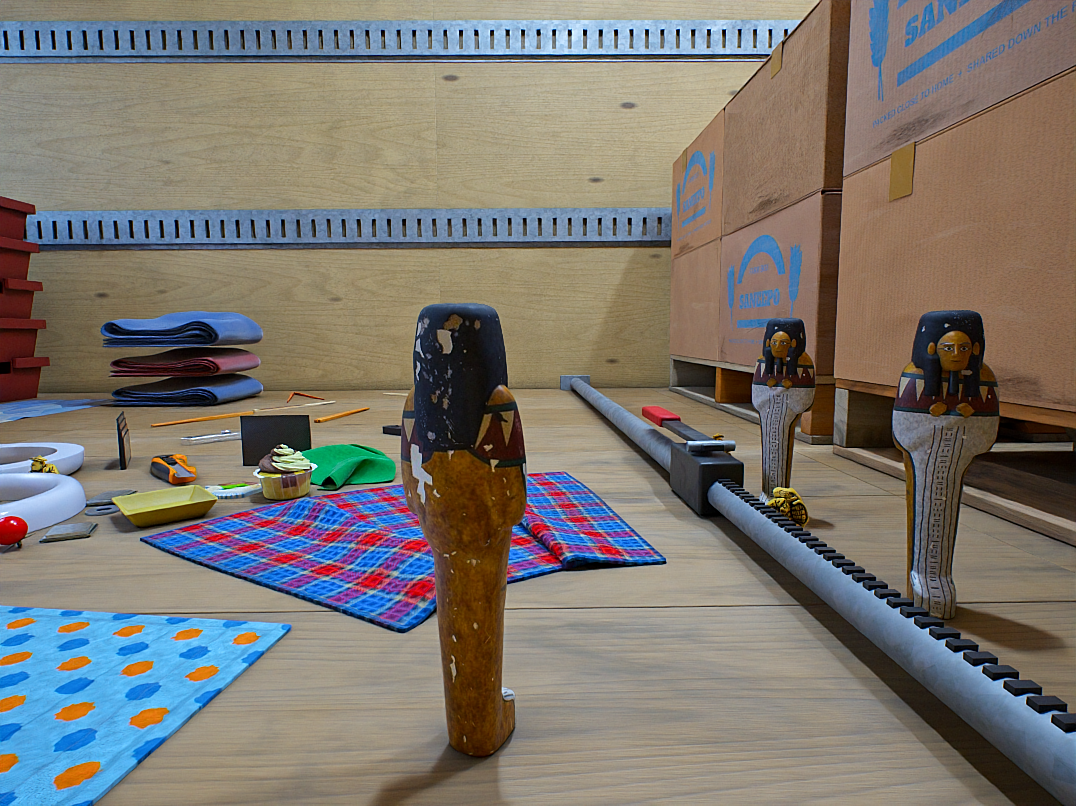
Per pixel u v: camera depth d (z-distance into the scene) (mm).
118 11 2006
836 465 893
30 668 359
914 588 427
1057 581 477
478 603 269
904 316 790
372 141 2061
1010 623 410
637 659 369
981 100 655
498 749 290
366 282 2112
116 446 1093
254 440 919
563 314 2133
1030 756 244
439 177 2077
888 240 822
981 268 657
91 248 2085
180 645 385
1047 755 238
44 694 333
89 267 2095
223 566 514
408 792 263
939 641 310
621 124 2066
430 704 325
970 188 672
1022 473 766
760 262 1257
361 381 2150
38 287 1948
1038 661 363
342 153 2064
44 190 2065
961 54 682
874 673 352
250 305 2116
